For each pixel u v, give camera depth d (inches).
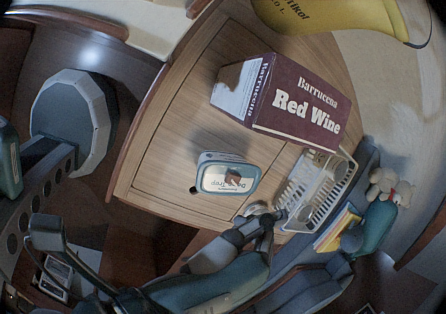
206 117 15.98
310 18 8.49
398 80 11.53
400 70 10.27
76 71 19.94
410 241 21.07
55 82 17.47
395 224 26.79
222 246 4.99
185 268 4.57
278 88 6.94
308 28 10.14
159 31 6.40
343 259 29.01
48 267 28.72
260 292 28.57
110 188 14.40
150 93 12.23
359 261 44.17
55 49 19.94
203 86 14.72
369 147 21.28
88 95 21.16
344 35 13.64
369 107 18.86
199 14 6.51
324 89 7.49
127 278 30.89
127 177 16.27
